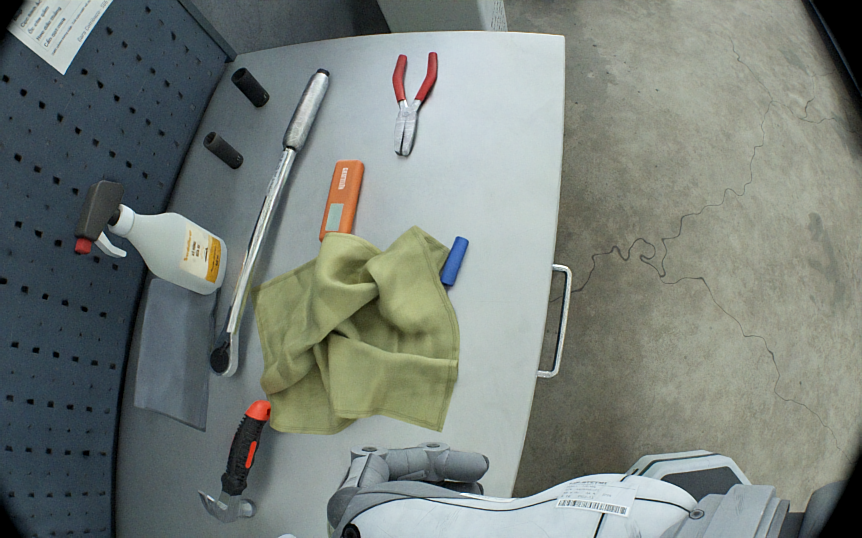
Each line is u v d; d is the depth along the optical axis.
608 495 0.086
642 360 1.213
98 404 0.519
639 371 1.207
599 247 1.343
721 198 1.263
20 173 0.354
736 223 1.226
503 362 0.458
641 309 1.255
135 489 0.530
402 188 0.544
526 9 1.691
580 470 1.171
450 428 0.452
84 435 0.483
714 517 0.062
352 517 0.114
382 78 0.606
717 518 0.061
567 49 1.578
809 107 1.214
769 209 1.196
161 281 0.602
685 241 1.268
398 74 0.584
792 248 1.134
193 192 0.645
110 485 0.576
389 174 0.555
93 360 0.566
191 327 0.567
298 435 0.491
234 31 0.774
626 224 1.338
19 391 0.368
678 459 0.957
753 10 1.403
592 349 1.266
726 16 1.435
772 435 0.998
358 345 0.483
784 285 1.116
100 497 0.495
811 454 0.912
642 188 1.354
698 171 1.311
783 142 1.229
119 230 0.406
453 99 0.564
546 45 0.555
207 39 0.640
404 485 0.119
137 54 0.503
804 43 1.278
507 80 0.552
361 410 0.457
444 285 0.488
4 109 0.300
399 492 0.115
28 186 0.371
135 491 0.529
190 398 0.538
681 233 1.278
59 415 0.438
